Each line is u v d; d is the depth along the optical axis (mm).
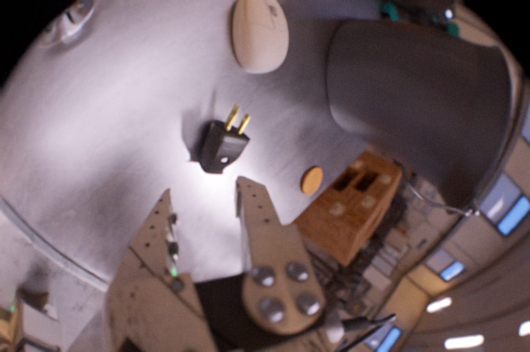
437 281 6093
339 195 1270
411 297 7521
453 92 78
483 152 80
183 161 151
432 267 6072
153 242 64
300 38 129
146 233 67
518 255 1677
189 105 122
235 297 53
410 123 146
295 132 223
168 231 75
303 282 51
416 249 6308
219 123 138
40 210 69
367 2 103
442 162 142
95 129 80
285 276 52
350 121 228
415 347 5311
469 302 3528
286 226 65
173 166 147
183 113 123
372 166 1340
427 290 7047
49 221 79
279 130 204
